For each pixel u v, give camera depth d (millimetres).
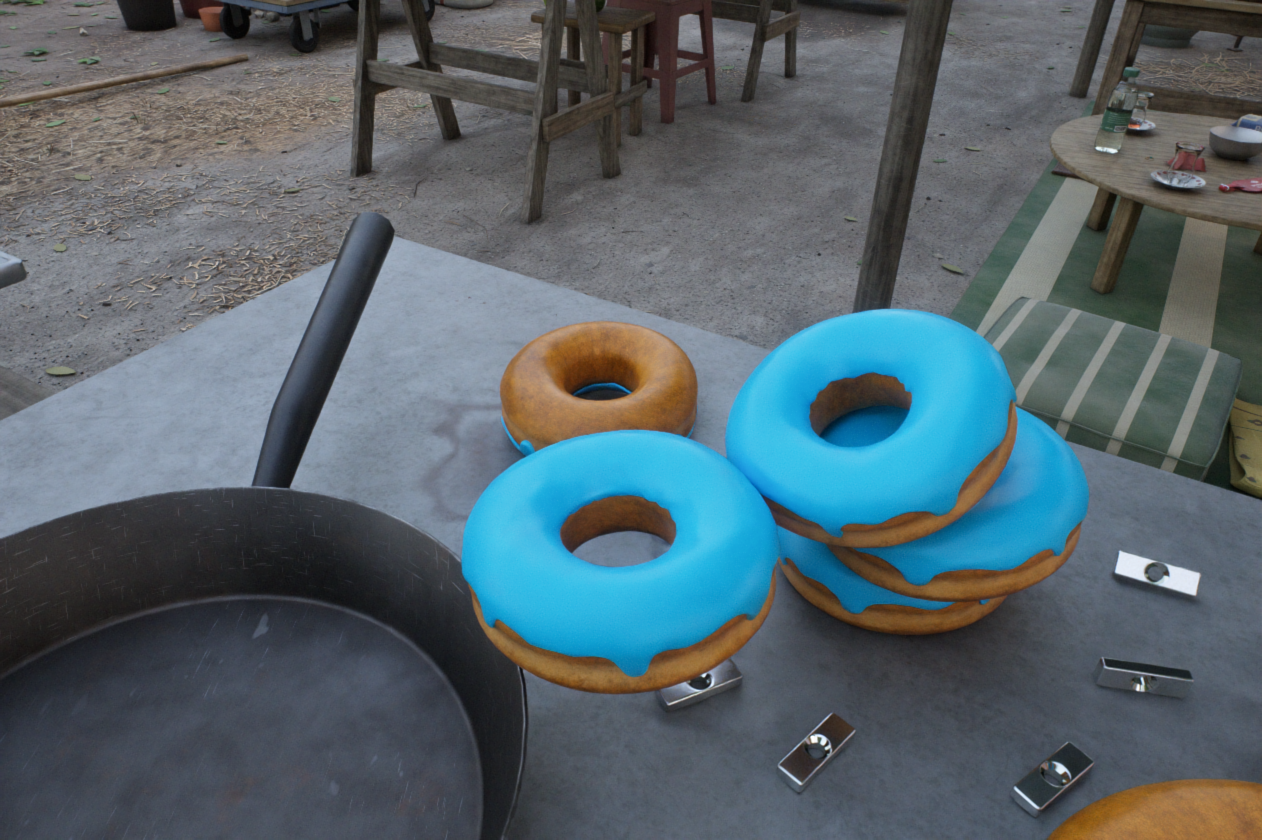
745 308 2148
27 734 291
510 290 559
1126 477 419
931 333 300
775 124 3341
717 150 3090
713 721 305
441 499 396
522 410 402
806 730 303
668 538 292
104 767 282
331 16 4638
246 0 3895
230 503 330
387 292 553
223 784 278
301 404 359
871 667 325
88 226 2451
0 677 309
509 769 250
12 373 853
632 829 273
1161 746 301
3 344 1942
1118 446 1622
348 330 401
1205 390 1718
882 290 1615
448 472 411
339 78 3697
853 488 269
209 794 275
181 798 274
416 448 426
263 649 321
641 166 2945
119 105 3338
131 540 326
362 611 335
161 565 332
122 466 410
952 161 3032
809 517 275
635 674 240
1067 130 2383
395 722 298
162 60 3860
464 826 269
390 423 442
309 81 3650
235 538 334
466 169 2868
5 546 305
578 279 2253
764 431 296
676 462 285
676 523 275
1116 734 305
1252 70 4118
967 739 302
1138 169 2147
